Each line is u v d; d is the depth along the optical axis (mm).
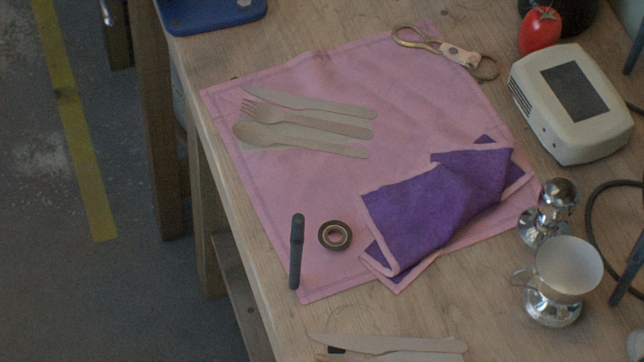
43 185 2325
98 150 2380
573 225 1268
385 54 1390
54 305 2176
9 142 2379
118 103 2450
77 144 2385
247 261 1235
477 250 1244
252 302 1927
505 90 1370
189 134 1823
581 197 1290
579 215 1276
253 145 1292
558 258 1191
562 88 1315
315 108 1333
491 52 1402
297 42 1394
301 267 1218
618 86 1383
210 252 2051
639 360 1147
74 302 2182
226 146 1301
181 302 2194
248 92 1342
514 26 1428
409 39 1405
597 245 1249
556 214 1183
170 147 2012
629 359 1178
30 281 2202
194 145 1796
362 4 1434
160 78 1850
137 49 1814
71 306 2177
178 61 1384
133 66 2508
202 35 1392
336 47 1392
